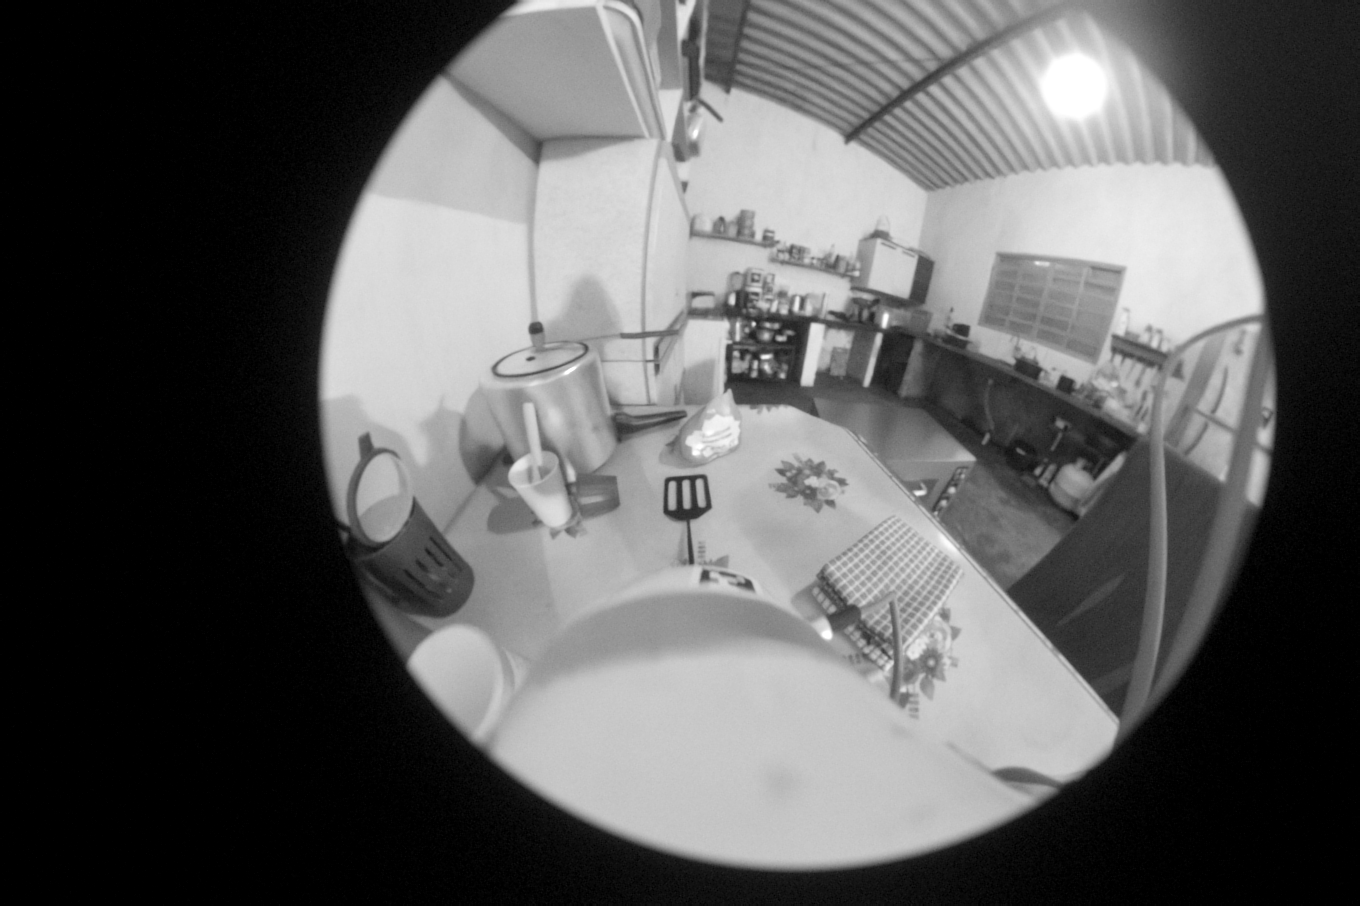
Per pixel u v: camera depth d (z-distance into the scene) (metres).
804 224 2.778
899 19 0.629
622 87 0.183
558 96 0.153
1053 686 0.108
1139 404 1.016
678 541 0.309
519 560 0.186
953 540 0.358
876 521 0.408
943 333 2.725
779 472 0.499
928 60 0.877
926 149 2.074
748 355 2.966
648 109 0.268
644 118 0.286
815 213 2.752
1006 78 0.748
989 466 1.995
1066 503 1.348
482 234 0.206
